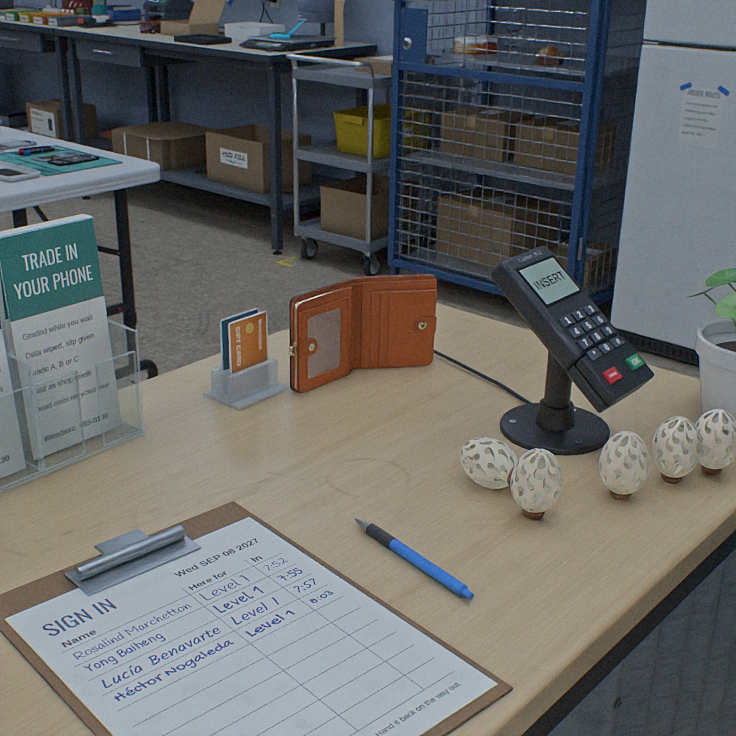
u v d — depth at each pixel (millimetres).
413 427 1057
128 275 3214
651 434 1051
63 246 953
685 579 906
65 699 676
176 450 1003
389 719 662
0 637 738
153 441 1019
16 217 2879
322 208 4646
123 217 3142
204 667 705
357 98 5010
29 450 988
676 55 3386
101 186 3002
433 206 5007
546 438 1022
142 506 906
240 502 915
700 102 3377
